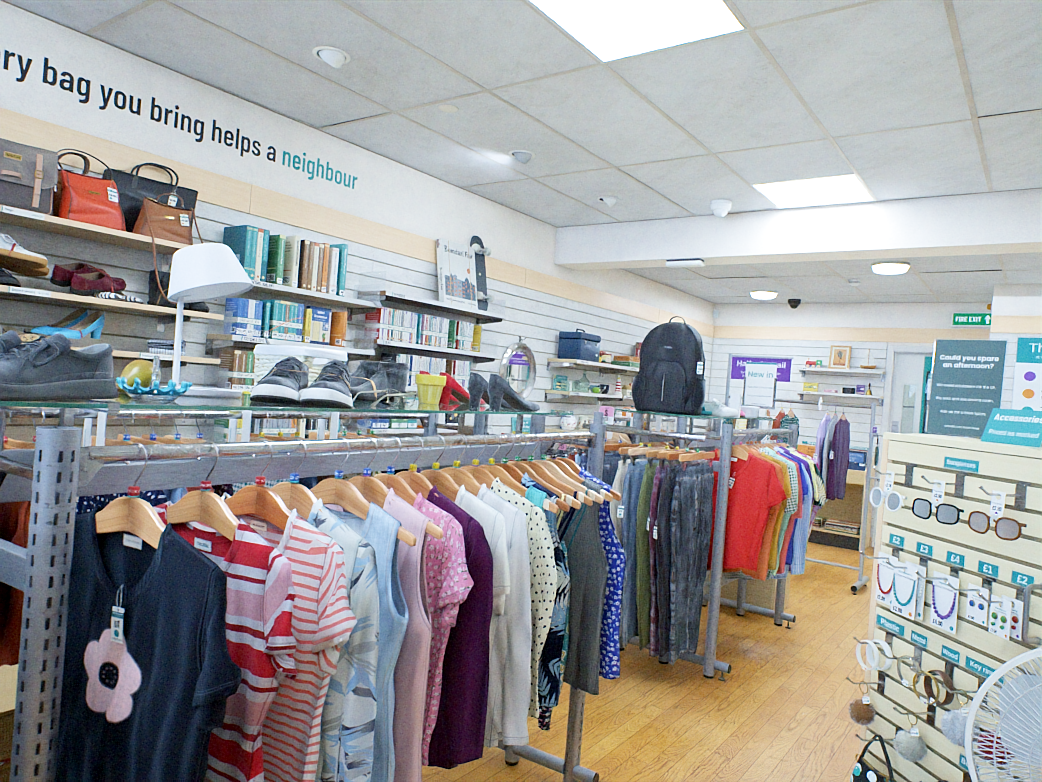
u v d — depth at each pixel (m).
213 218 3.509
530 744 2.853
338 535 1.351
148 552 1.141
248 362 3.479
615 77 3.029
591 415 6.465
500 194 5.050
